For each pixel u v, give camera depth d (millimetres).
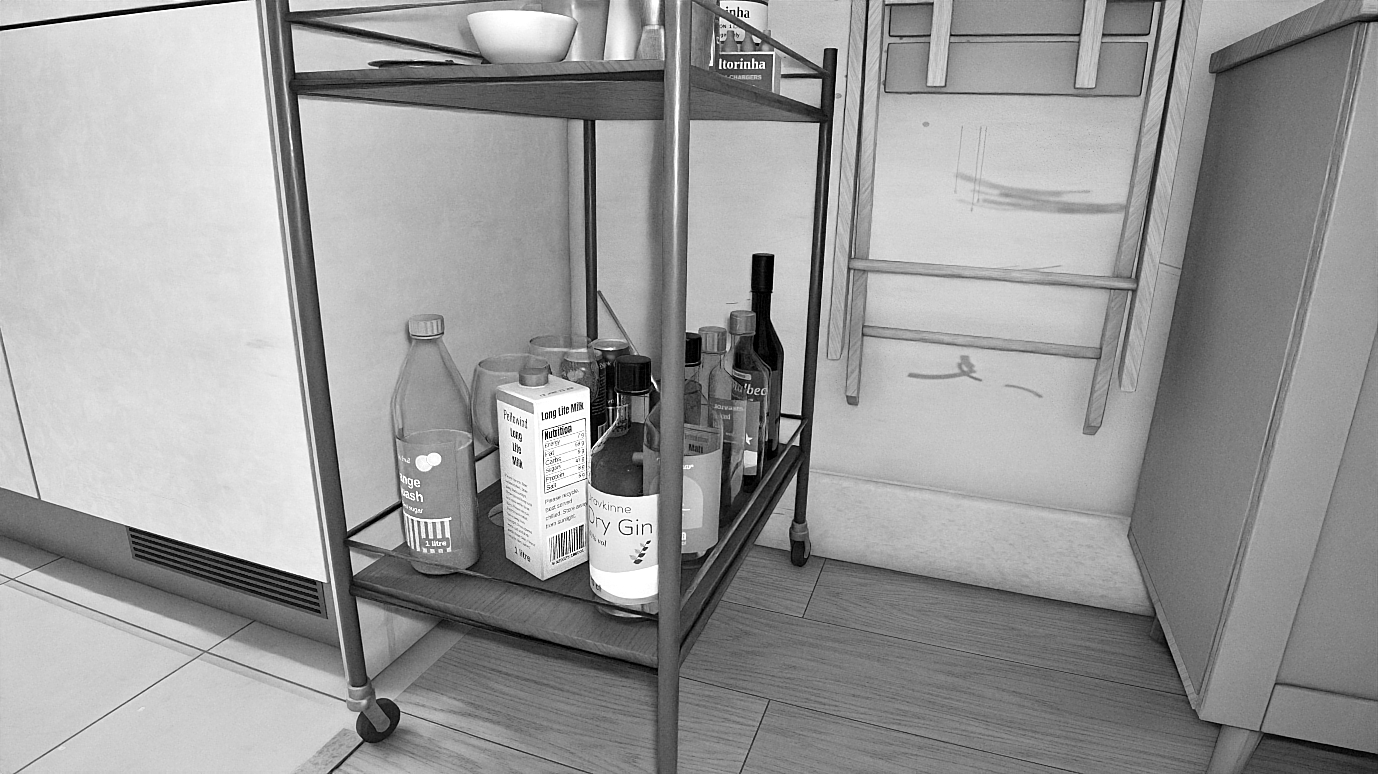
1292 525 656
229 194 796
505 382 1181
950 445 1186
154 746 836
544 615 740
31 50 849
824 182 1073
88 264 908
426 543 787
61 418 1014
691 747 869
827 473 1266
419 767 827
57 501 1073
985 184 1070
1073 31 921
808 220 1170
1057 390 1109
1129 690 970
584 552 834
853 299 1111
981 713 930
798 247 1186
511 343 1184
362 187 853
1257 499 668
